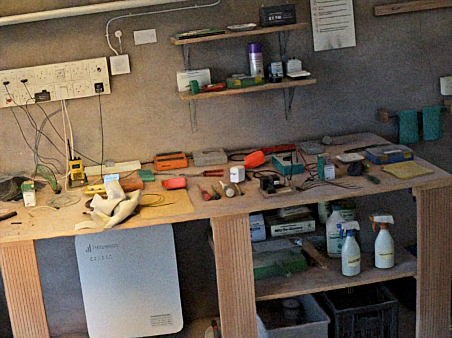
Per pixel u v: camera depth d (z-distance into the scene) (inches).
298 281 87.26
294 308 99.98
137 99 108.21
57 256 112.90
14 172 109.44
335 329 88.90
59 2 106.17
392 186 80.32
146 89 107.94
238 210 81.39
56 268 113.28
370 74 106.33
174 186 91.02
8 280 84.03
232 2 105.26
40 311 84.59
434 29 104.84
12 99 106.24
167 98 108.03
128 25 106.41
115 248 104.01
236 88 99.66
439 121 104.30
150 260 104.15
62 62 107.69
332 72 106.46
